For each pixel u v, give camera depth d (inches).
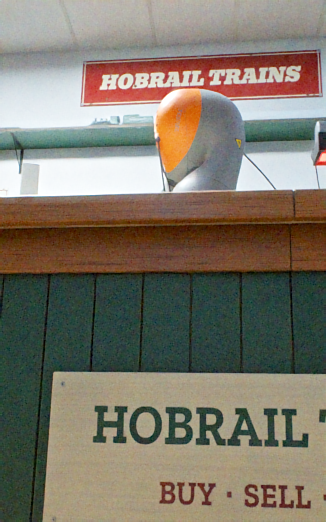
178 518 27.70
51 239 32.11
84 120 128.92
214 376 29.24
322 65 126.17
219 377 29.20
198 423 28.73
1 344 31.36
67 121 129.31
